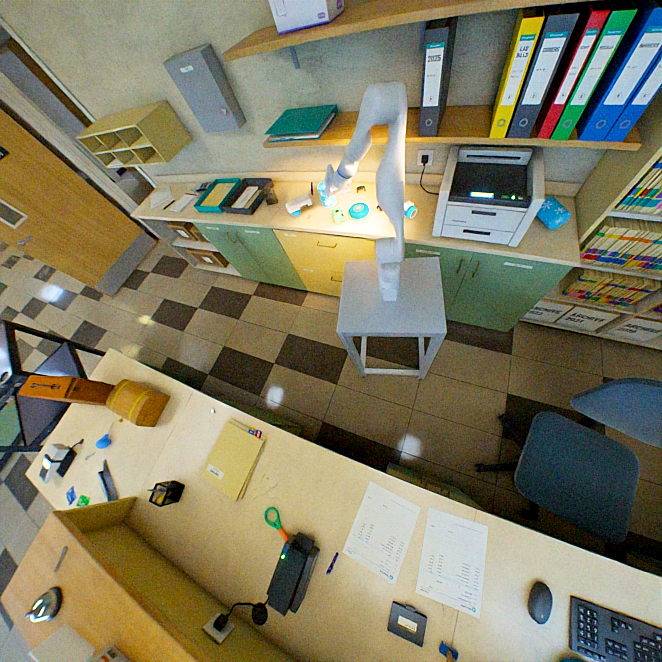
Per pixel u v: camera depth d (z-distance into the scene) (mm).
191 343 2362
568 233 1045
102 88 1447
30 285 3692
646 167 710
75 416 1361
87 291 3197
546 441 1046
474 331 1836
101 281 2825
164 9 983
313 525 894
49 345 2865
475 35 786
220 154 1673
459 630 683
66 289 3356
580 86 636
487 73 866
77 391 1091
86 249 2607
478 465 1414
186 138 1574
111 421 1291
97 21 1093
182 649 546
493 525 784
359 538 846
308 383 1930
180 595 800
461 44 820
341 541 854
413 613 714
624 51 565
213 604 816
